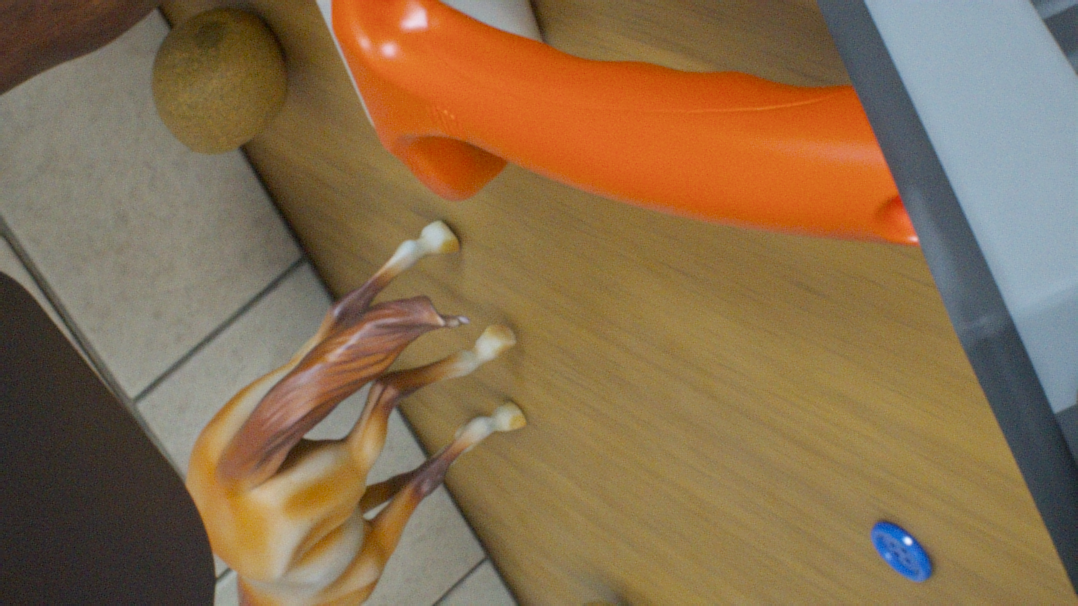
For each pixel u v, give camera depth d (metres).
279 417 0.579
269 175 0.769
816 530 0.568
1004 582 0.489
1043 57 0.059
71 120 0.714
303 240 0.796
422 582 0.898
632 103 0.363
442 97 0.389
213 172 0.760
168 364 0.775
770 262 0.470
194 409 0.789
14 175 0.706
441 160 0.427
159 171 0.745
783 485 0.564
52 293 0.737
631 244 0.530
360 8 0.390
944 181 0.057
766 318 0.494
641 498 0.679
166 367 0.775
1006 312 0.051
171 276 0.763
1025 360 0.052
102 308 0.748
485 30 0.393
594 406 0.650
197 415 0.791
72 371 0.094
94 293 0.743
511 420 0.715
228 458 0.592
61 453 0.089
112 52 0.716
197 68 0.619
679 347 0.554
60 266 0.730
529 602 0.931
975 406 0.437
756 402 0.537
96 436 0.093
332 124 0.662
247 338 0.795
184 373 0.781
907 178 0.058
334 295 0.818
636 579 0.756
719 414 0.565
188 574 0.096
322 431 0.834
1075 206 0.053
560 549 0.815
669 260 0.517
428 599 0.903
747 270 0.483
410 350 0.783
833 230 0.351
